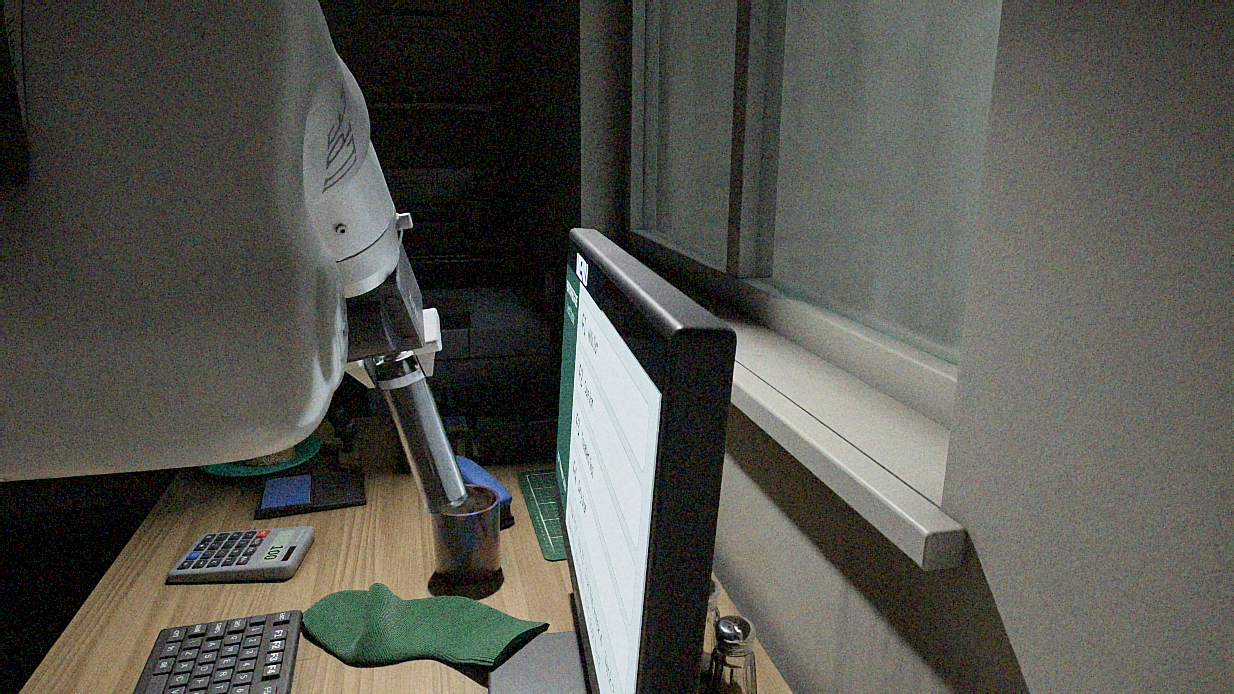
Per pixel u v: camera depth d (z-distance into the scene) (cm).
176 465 20.7
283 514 106.7
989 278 47.0
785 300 98.0
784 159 244.0
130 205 17.9
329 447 127.0
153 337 18.1
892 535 53.5
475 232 282.8
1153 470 36.7
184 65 18.2
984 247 47.3
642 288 45.5
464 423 140.4
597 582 54.4
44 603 211.1
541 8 211.1
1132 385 37.6
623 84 168.0
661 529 37.5
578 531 65.8
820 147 245.8
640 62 162.8
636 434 42.4
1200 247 33.8
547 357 155.2
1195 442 34.6
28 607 209.2
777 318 100.0
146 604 86.4
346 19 294.4
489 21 306.3
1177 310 35.1
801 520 74.0
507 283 270.2
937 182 258.5
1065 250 41.2
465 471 108.1
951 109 252.9
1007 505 46.6
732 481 91.2
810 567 72.6
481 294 183.0
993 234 46.5
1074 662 42.1
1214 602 34.0
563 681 72.5
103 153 17.7
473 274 266.7
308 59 21.4
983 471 48.5
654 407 38.1
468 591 89.5
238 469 120.8
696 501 37.3
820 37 236.7
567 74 180.1
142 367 18.1
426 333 55.0
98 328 17.8
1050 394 42.8
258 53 19.3
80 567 229.0
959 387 50.3
